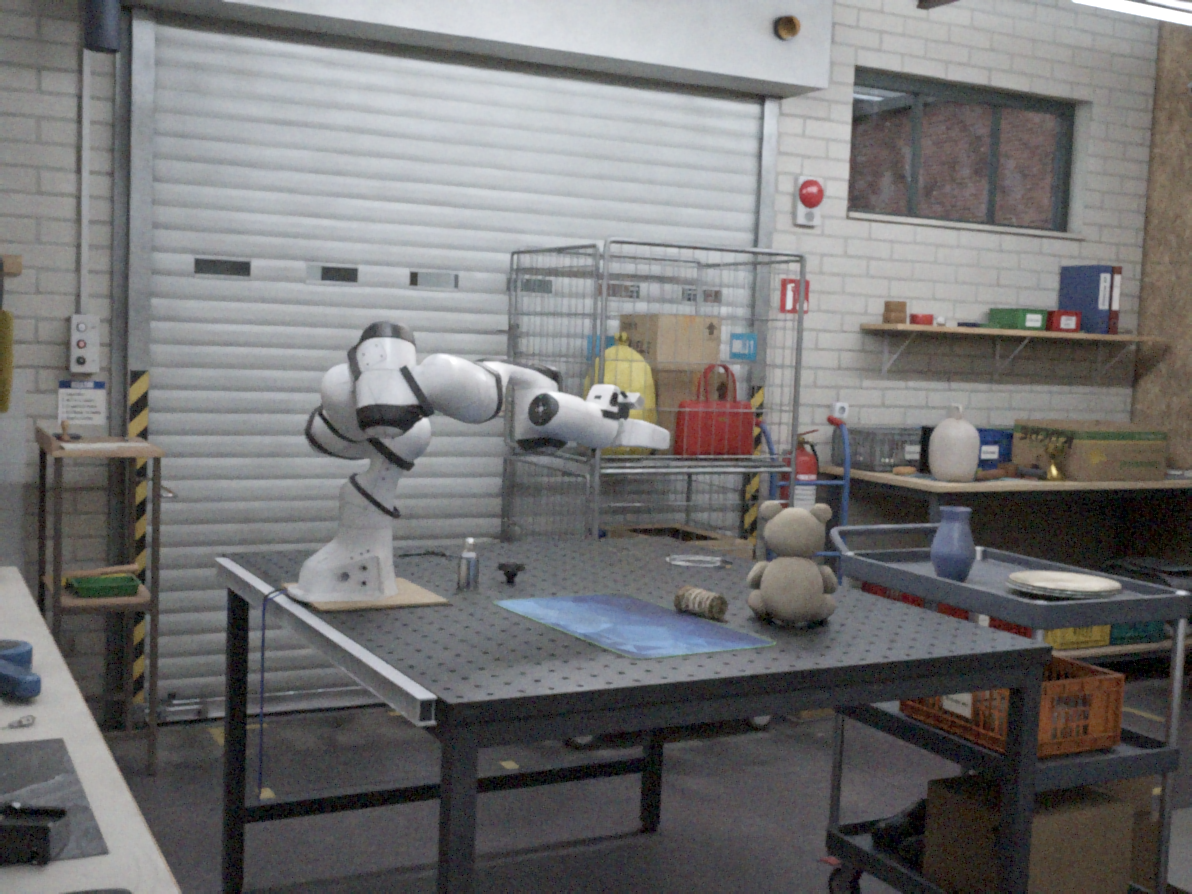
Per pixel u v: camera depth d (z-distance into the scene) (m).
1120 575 6.367
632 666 2.356
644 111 5.415
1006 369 6.460
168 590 4.756
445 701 2.091
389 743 4.670
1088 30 6.504
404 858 3.661
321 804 3.455
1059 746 3.028
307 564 2.809
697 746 4.783
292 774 4.306
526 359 4.998
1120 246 6.719
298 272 4.857
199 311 4.715
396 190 4.991
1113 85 6.604
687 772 4.490
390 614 2.702
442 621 2.657
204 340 4.733
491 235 5.174
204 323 4.733
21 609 2.313
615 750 4.697
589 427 2.749
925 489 5.379
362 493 2.799
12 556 4.567
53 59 4.494
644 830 3.935
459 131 5.078
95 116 4.566
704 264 5.430
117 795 1.433
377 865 3.605
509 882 3.530
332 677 5.046
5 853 1.238
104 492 4.687
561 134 5.271
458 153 5.084
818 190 5.804
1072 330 6.317
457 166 5.092
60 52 4.502
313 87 4.825
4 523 4.547
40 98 4.487
